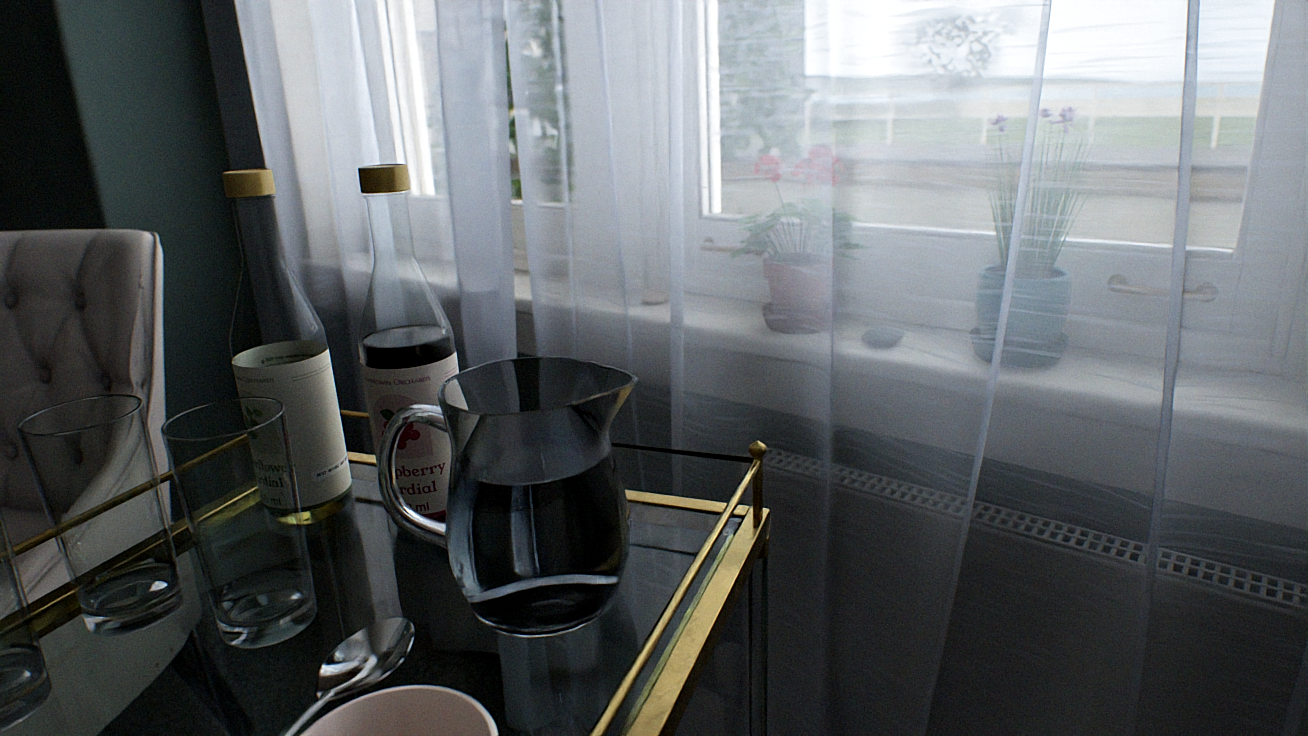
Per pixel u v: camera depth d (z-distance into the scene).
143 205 1.655
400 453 0.574
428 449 0.576
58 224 1.802
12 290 1.278
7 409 1.264
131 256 1.188
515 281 1.401
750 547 0.572
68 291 1.249
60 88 1.578
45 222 1.860
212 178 1.729
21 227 1.995
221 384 1.828
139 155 1.632
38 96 1.670
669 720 0.421
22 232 1.306
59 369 1.238
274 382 0.575
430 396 0.568
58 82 1.576
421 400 0.565
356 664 0.463
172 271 1.716
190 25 1.643
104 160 1.595
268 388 0.575
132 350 1.178
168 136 1.659
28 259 1.264
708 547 0.490
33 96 1.690
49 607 0.534
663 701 0.428
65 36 1.512
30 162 1.816
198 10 1.646
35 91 1.674
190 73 1.661
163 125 1.649
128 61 1.586
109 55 1.563
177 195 1.692
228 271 1.789
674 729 0.430
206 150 1.711
